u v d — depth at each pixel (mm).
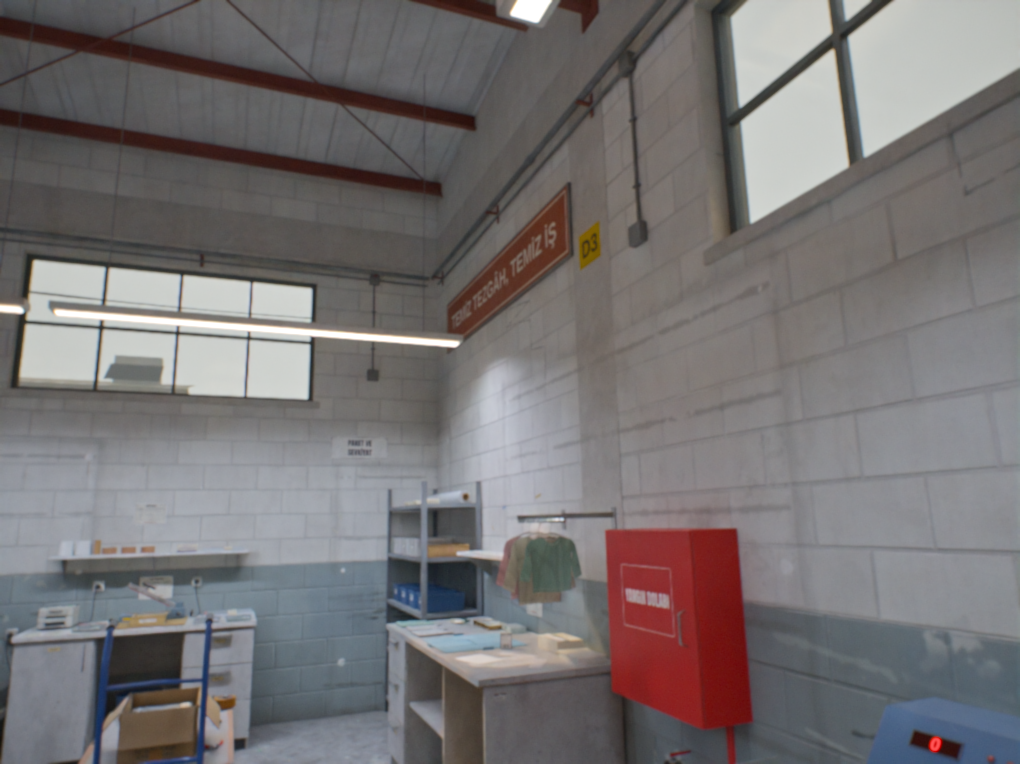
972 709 1071
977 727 982
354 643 5699
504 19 4711
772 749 2306
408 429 6216
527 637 3932
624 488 3259
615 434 3359
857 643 2020
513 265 4693
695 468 2774
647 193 3214
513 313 4709
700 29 2940
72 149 5597
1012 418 1652
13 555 4940
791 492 2290
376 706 5671
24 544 4977
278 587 5561
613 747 3090
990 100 1722
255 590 5494
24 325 5311
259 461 5687
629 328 3302
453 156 6270
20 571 4938
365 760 4475
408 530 6043
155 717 2861
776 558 2335
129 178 5720
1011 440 1651
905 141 1939
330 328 4544
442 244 6469
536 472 4211
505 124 5060
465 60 5176
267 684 5399
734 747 2393
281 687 5432
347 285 6254
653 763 2925
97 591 5067
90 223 5537
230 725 3382
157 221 5733
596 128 3718
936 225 1860
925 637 1827
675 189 3006
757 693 2383
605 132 3628
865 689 1990
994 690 1656
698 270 2822
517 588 3513
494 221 5171
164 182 5819
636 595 2724
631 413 3238
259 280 6051
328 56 5039
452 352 6000
